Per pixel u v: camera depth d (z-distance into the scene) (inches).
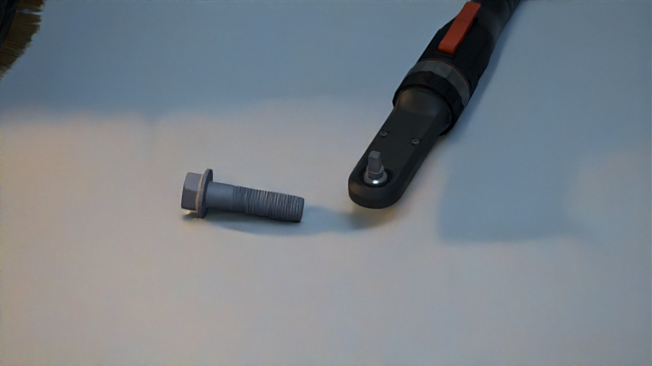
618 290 30.06
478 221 31.68
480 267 30.69
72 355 29.41
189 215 32.18
